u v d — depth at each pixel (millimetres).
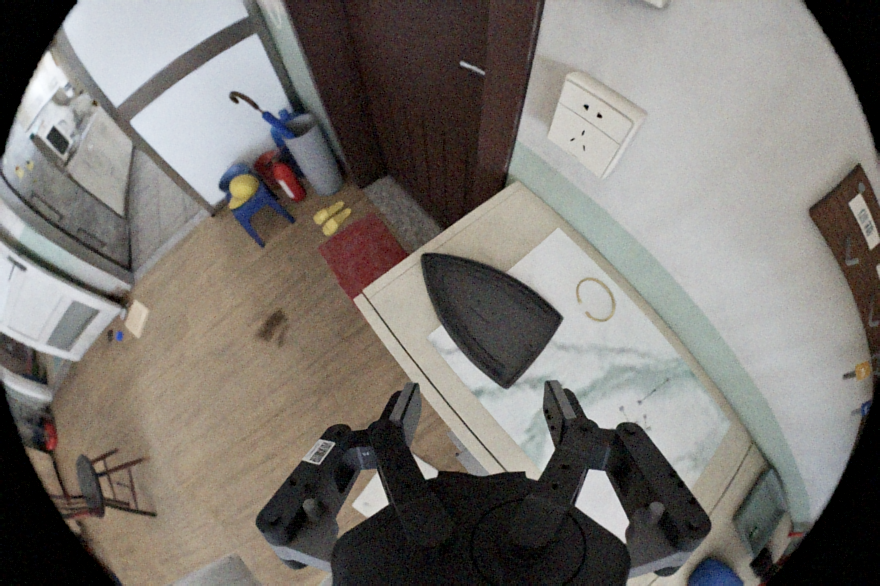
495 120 371
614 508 241
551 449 280
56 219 801
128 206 1806
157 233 1626
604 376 309
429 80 730
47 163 719
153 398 1138
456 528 61
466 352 320
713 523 201
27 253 575
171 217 1677
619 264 358
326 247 1479
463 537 58
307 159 1329
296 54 955
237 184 1214
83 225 1074
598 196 321
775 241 150
